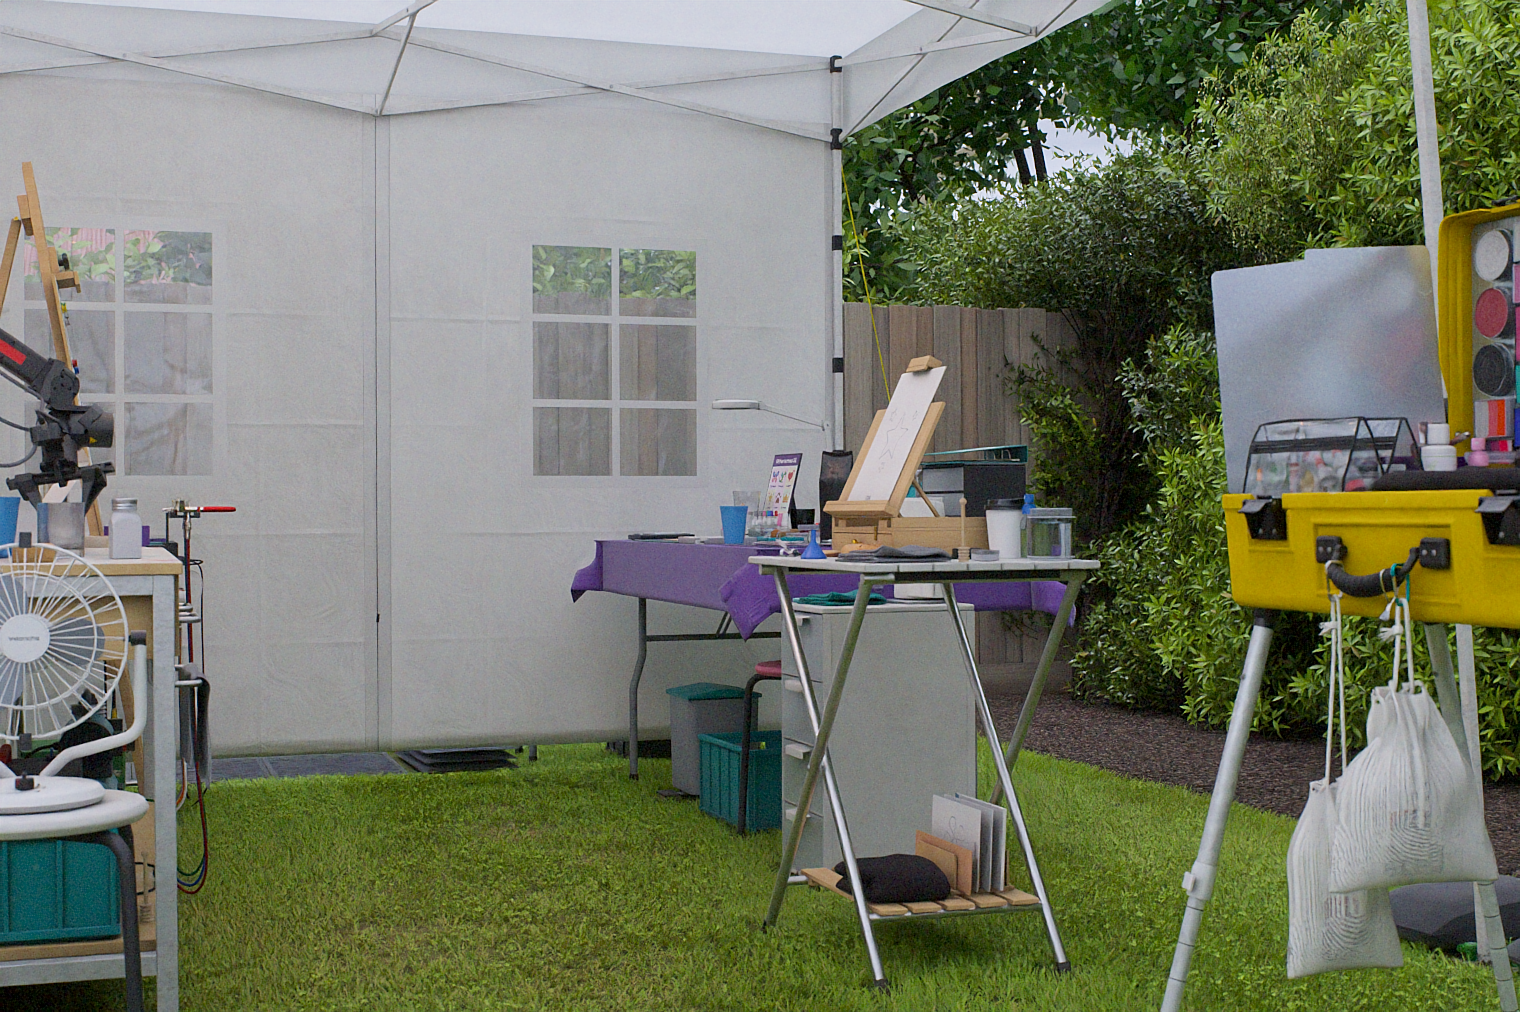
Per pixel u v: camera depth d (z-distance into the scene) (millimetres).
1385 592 2226
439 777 5826
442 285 5847
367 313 5774
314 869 4332
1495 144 5554
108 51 5498
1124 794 5411
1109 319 8210
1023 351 8450
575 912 3917
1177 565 7458
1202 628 6914
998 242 8212
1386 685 5659
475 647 5878
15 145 5450
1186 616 7071
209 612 5621
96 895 2784
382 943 3643
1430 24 5746
